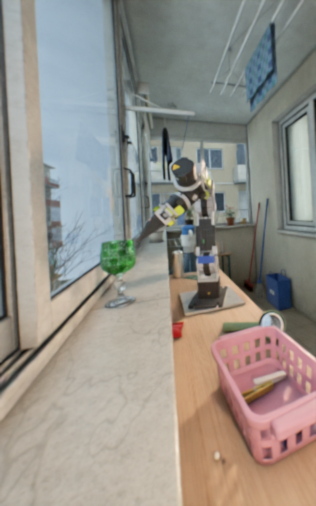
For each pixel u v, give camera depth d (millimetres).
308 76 2146
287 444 320
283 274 2806
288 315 2442
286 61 2194
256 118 3352
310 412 305
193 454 331
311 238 2228
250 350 505
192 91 2642
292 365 458
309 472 301
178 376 493
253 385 452
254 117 3422
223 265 3318
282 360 492
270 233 3097
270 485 289
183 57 2063
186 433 364
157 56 2032
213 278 889
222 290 966
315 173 2269
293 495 278
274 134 2911
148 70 2221
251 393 417
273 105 2833
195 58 2084
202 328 694
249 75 1654
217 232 3458
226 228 3505
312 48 2033
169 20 1664
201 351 578
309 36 1889
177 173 563
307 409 309
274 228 2976
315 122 2262
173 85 2500
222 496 281
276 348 513
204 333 665
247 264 3607
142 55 2010
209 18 1665
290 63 2227
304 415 301
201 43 1905
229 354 486
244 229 3601
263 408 398
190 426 375
